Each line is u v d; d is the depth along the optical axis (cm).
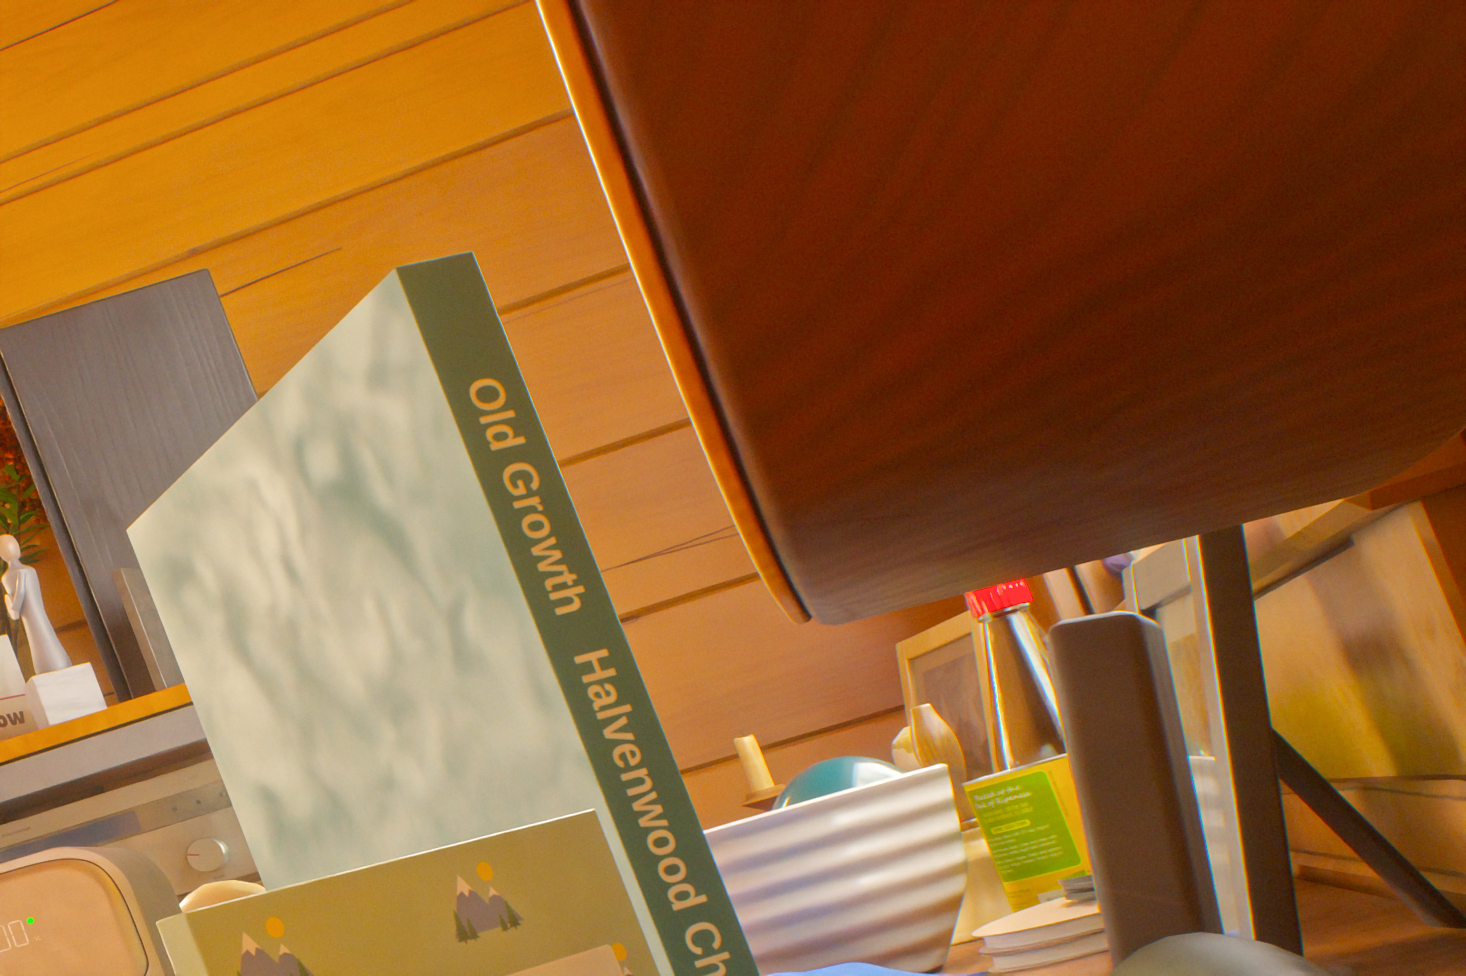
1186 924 64.9
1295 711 100.1
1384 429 34.3
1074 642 65.4
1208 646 79.5
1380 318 29.8
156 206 263.8
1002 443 31.7
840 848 126.3
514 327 253.8
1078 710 65.5
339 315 258.8
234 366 231.2
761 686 248.3
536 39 252.3
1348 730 90.4
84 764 216.5
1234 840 79.5
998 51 25.6
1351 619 82.0
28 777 217.9
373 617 84.1
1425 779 81.8
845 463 31.6
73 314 232.3
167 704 214.2
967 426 31.0
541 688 74.6
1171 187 27.0
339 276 258.7
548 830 62.0
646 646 251.3
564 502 74.3
